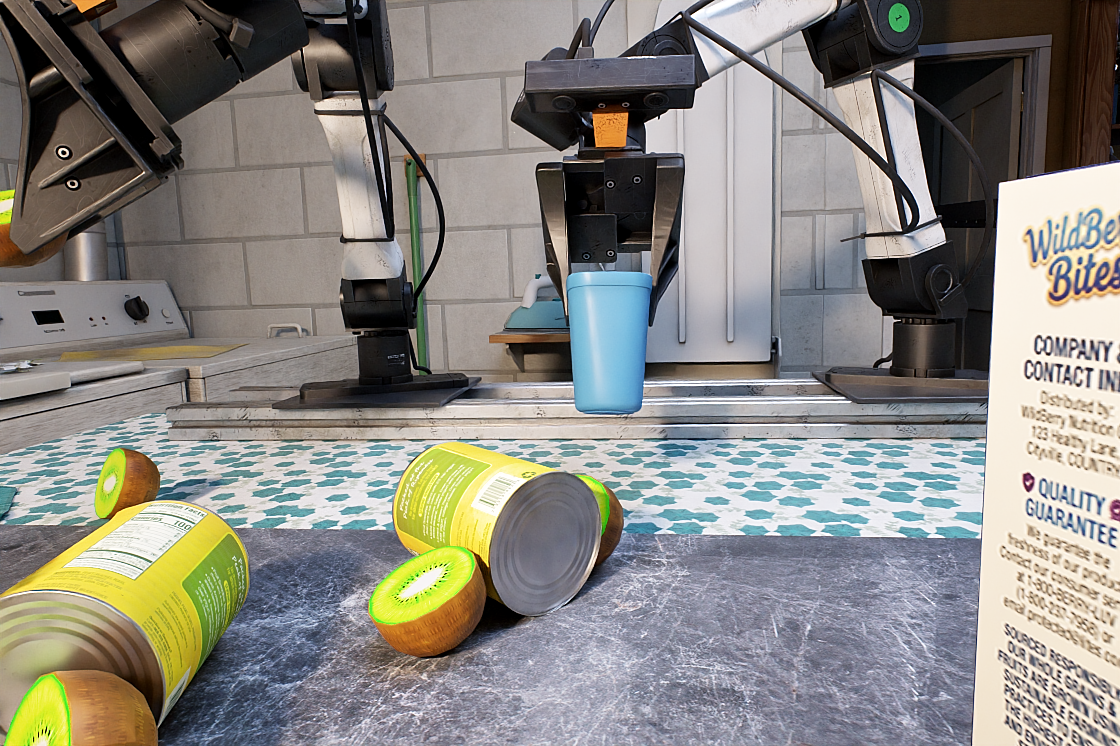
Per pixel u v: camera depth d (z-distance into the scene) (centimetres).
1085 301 18.8
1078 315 19.0
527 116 58.5
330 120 70.6
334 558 44.9
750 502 53.8
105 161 37.8
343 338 187.7
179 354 155.2
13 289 157.8
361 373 84.7
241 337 203.7
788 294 180.6
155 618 25.6
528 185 188.0
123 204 44.1
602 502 40.9
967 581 38.7
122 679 23.5
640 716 27.8
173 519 31.7
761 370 182.2
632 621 35.5
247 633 35.6
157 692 24.9
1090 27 292.5
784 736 26.3
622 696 29.2
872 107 70.0
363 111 63.7
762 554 43.3
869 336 178.6
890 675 30.1
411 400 77.8
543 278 178.1
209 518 33.4
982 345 361.7
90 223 43.3
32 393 98.0
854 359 179.9
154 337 193.2
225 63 40.9
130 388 117.0
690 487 58.0
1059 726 20.4
